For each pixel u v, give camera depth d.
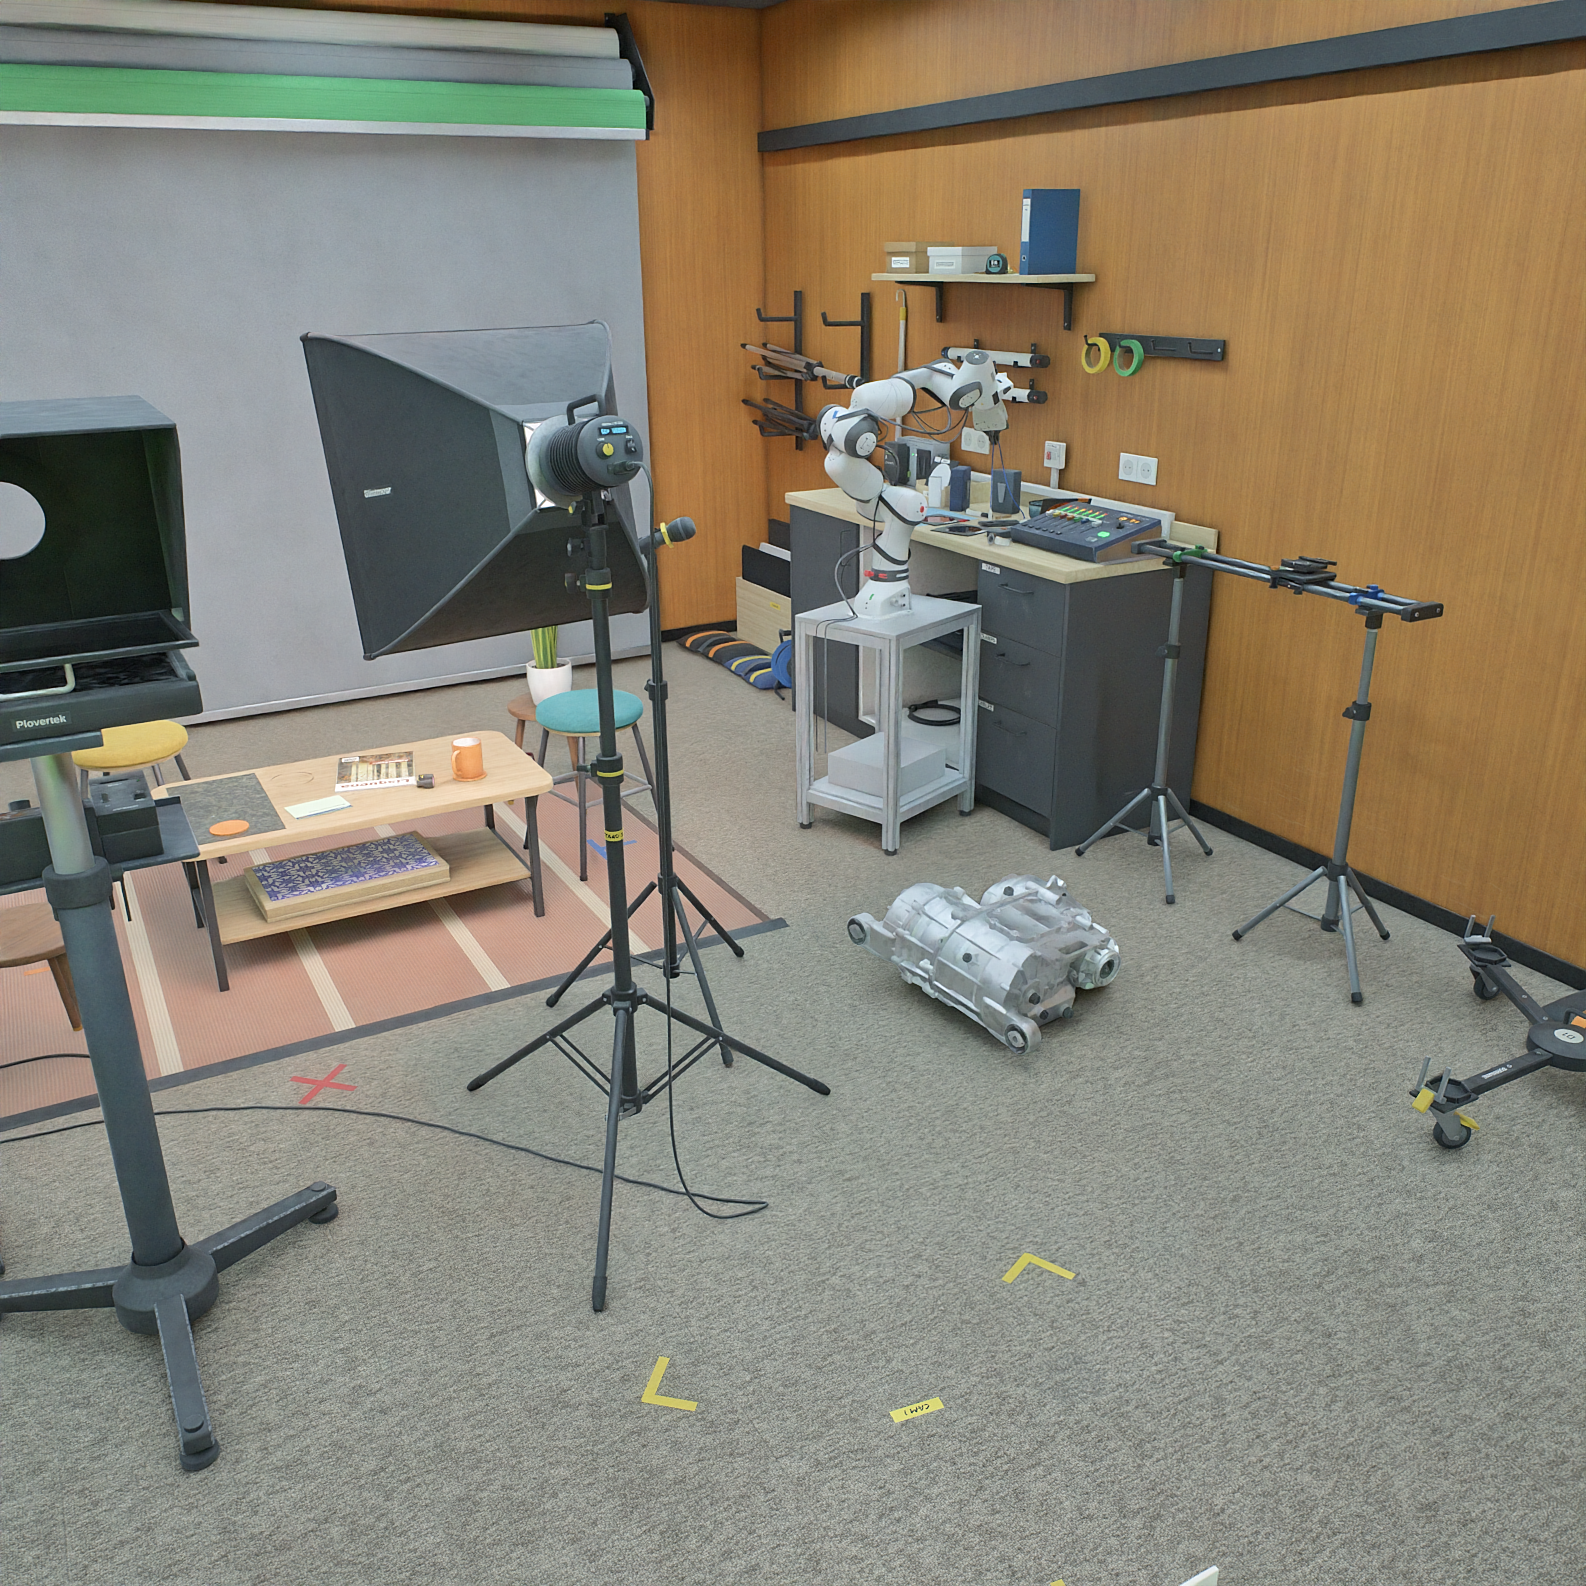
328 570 5.700
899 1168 2.901
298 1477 2.186
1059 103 4.518
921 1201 2.800
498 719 5.747
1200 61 3.989
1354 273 3.745
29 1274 2.633
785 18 5.950
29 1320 2.518
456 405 2.472
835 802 4.483
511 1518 2.110
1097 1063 3.264
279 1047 3.367
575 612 2.862
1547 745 3.511
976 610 4.434
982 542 4.494
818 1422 2.275
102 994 2.227
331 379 2.570
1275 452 4.089
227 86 4.895
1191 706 4.510
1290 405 4.011
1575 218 3.207
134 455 2.309
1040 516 4.497
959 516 4.931
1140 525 4.224
